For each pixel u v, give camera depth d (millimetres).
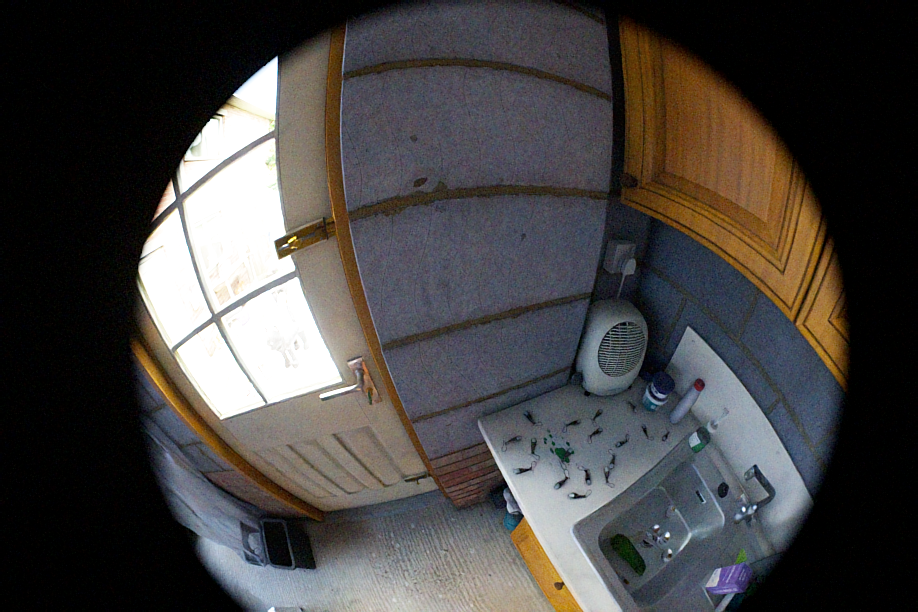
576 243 434
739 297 399
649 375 712
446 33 104
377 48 94
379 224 288
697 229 261
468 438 716
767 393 333
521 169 308
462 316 442
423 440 636
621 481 508
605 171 347
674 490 552
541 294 482
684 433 578
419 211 300
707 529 371
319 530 984
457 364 511
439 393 544
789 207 79
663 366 743
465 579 909
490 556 1024
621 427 623
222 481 509
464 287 407
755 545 192
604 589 301
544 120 257
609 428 624
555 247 424
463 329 462
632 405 665
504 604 782
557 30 112
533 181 328
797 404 218
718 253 241
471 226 345
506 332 509
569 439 609
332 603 593
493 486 1140
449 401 574
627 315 601
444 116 217
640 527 497
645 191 325
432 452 694
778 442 266
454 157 266
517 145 279
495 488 1170
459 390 563
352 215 265
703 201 231
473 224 344
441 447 694
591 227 422
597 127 279
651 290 717
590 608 268
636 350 615
